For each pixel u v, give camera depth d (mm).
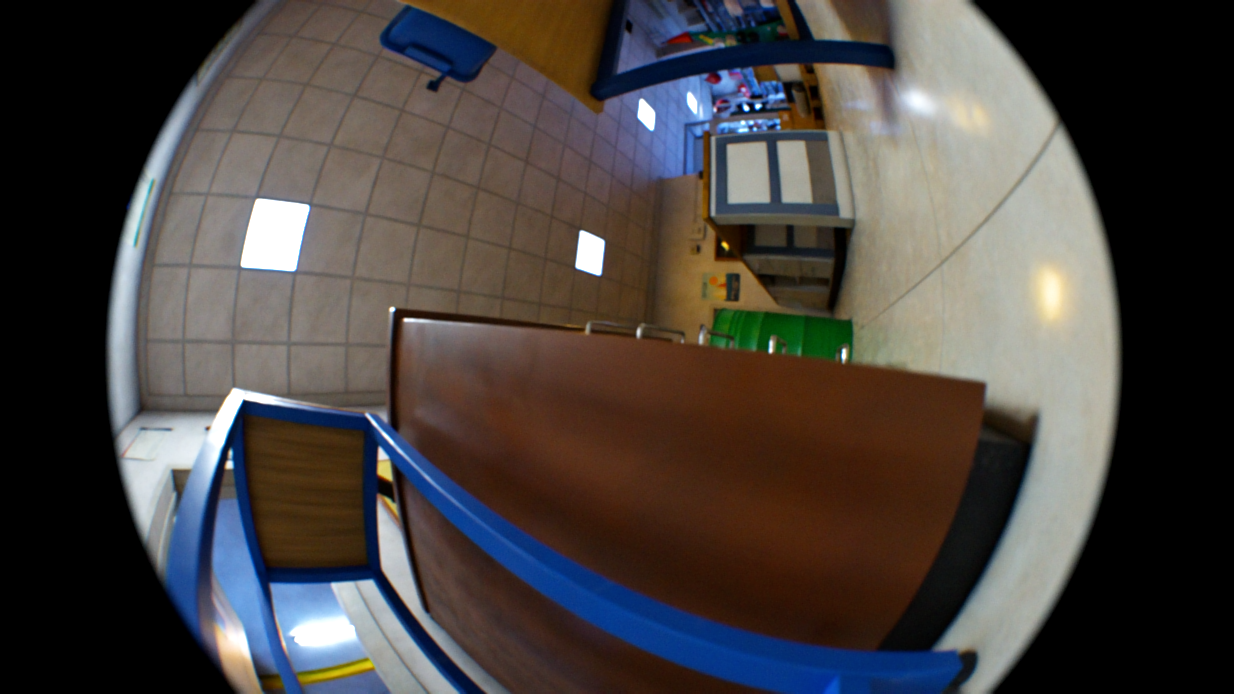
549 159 3821
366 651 411
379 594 594
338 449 449
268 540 283
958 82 92
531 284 3955
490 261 3413
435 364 441
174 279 608
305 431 392
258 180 1155
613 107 4678
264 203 1285
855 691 69
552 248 4150
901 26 130
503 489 349
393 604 392
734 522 207
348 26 1077
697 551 221
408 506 551
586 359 281
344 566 422
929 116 207
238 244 1169
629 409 257
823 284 3188
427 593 566
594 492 276
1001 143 74
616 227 5214
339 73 1347
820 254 2145
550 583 213
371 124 1894
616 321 5528
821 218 1486
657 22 5431
